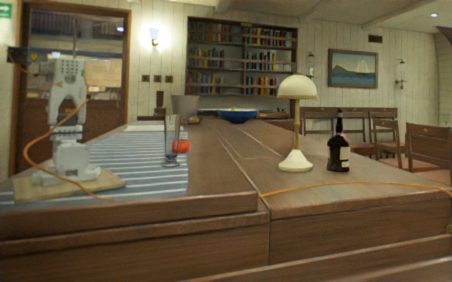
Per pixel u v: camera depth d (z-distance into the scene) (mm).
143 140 1252
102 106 3330
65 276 415
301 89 784
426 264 471
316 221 556
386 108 4546
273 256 526
